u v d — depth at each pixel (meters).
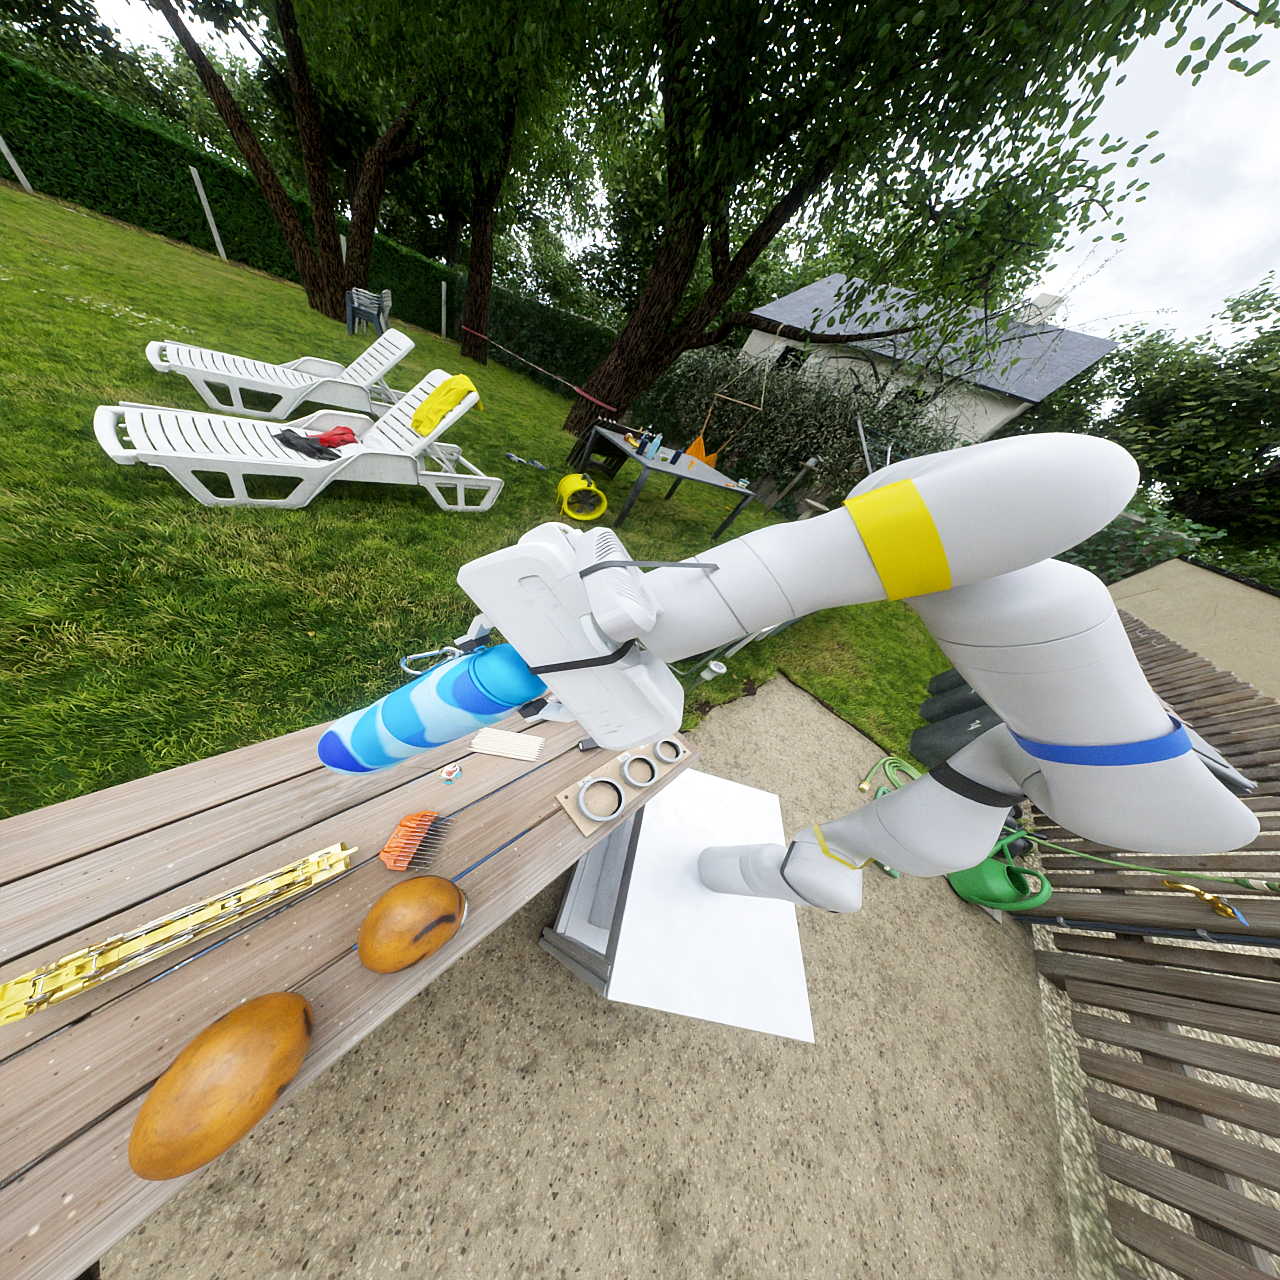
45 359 2.113
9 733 0.818
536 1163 0.617
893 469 0.168
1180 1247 0.693
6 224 4.078
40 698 0.875
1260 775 1.395
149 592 1.171
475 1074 0.668
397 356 2.644
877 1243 0.673
